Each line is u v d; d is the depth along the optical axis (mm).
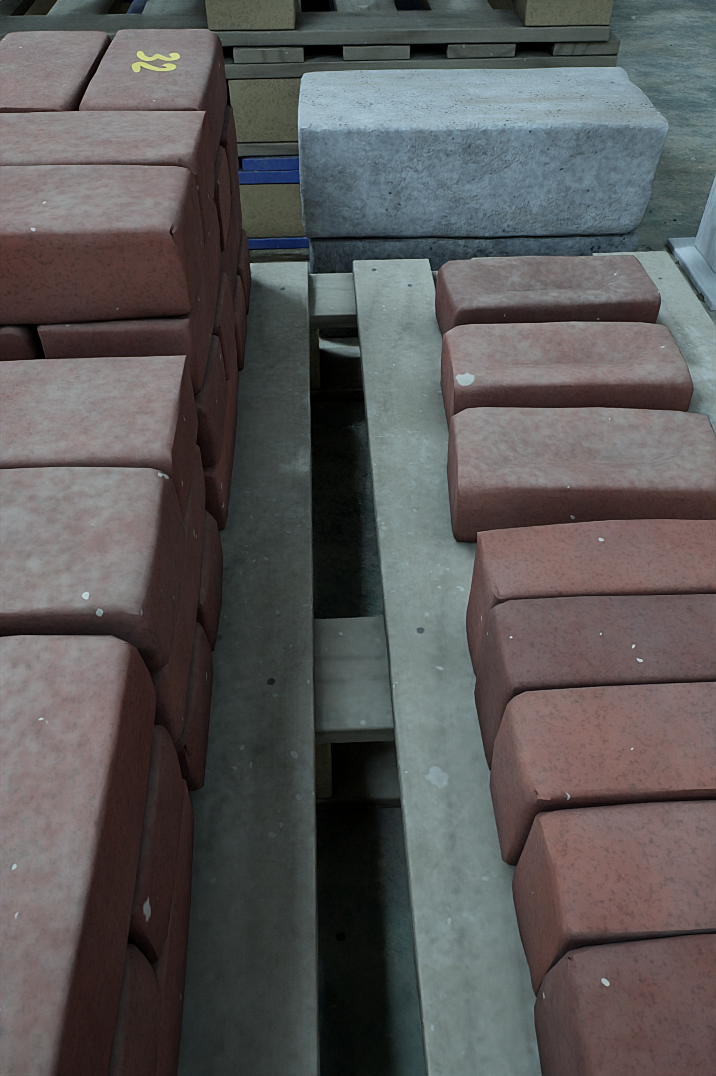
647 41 2127
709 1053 326
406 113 976
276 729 546
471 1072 409
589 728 429
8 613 368
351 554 854
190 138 589
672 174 1532
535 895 410
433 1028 423
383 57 1144
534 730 429
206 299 614
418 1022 552
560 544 522
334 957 580
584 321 821
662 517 636
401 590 631
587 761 416
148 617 378
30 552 392
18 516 410
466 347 749
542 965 400
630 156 978
